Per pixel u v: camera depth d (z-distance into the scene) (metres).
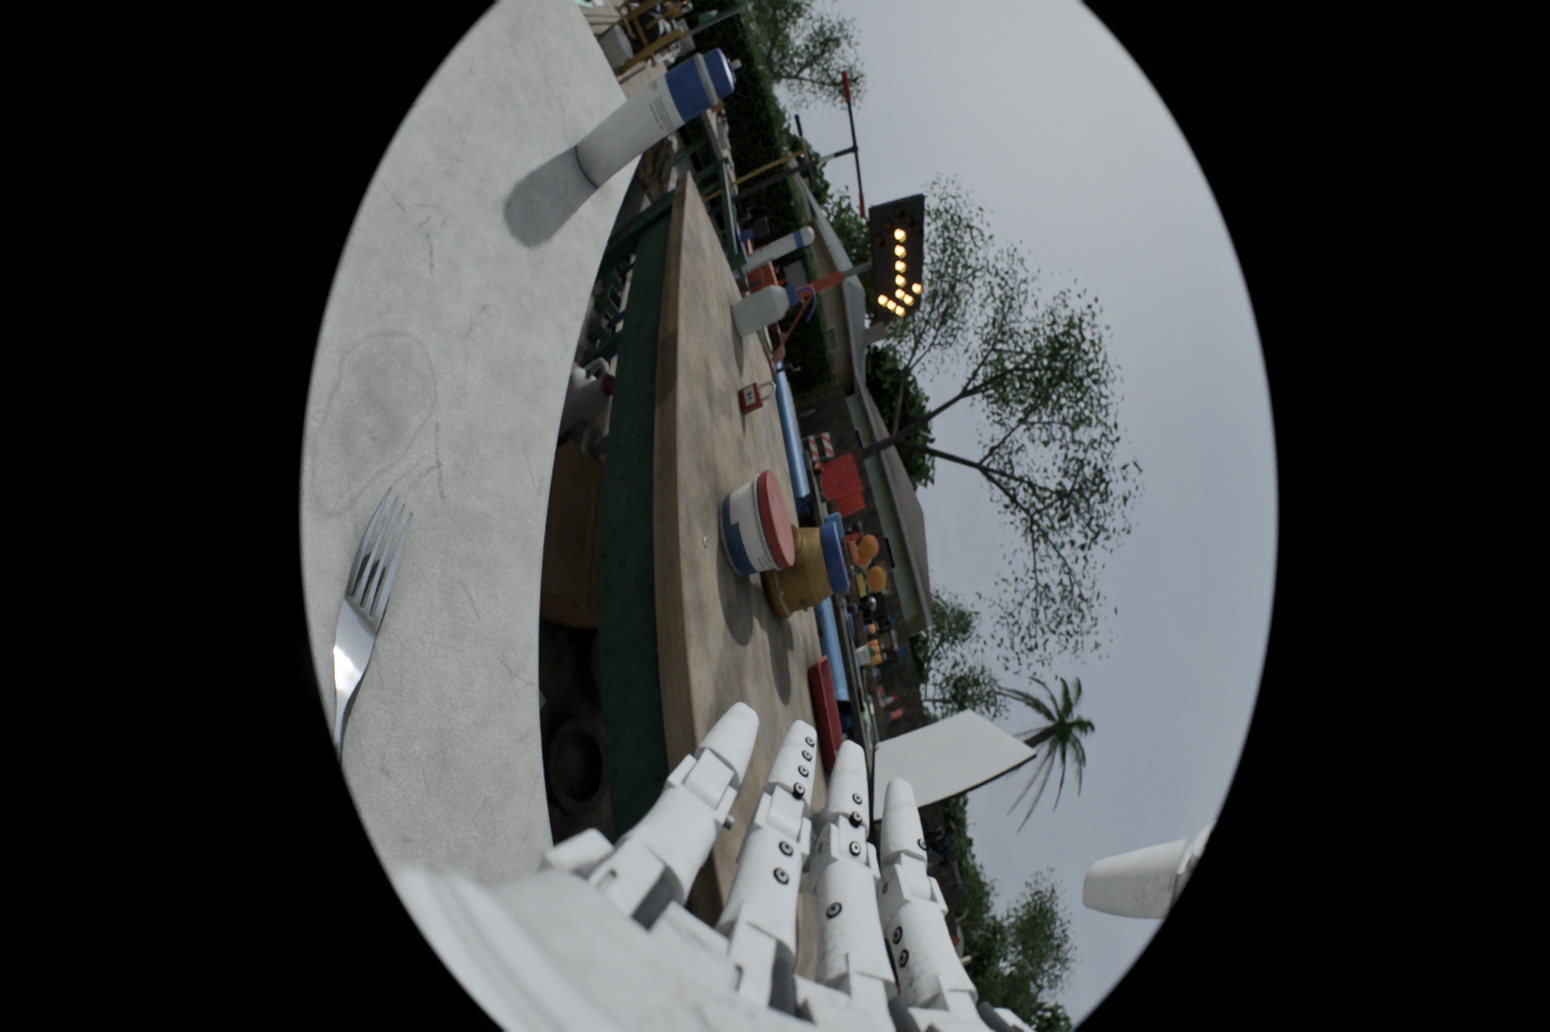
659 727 0.271
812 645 0.735
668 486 0.298
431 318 0.101
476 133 0.103
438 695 0.086
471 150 0.104
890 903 0.053
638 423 0.400
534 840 0.109
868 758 1.656
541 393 0.204
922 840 0.070
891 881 0.058
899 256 3.577
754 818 0.060
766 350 4.075
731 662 0.311
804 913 0.286
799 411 9.509
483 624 0.126
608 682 0.301
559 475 0.597
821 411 9.281
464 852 0.065
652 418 0.393
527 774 0.124
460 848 0.063
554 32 0.161
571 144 0.246
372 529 0.058
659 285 0.500
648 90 0.235
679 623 0.252
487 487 0.146
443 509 0.111
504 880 0.079
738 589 0.378
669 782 0.054
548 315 0.217
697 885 0.183
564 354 0.235
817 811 0.450
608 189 0.334
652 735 0.271
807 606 0.488
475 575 0.127
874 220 3.159
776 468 0.811
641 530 0.344
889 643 6.411
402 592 0.077
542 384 0.205
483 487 0.142
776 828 0.062
